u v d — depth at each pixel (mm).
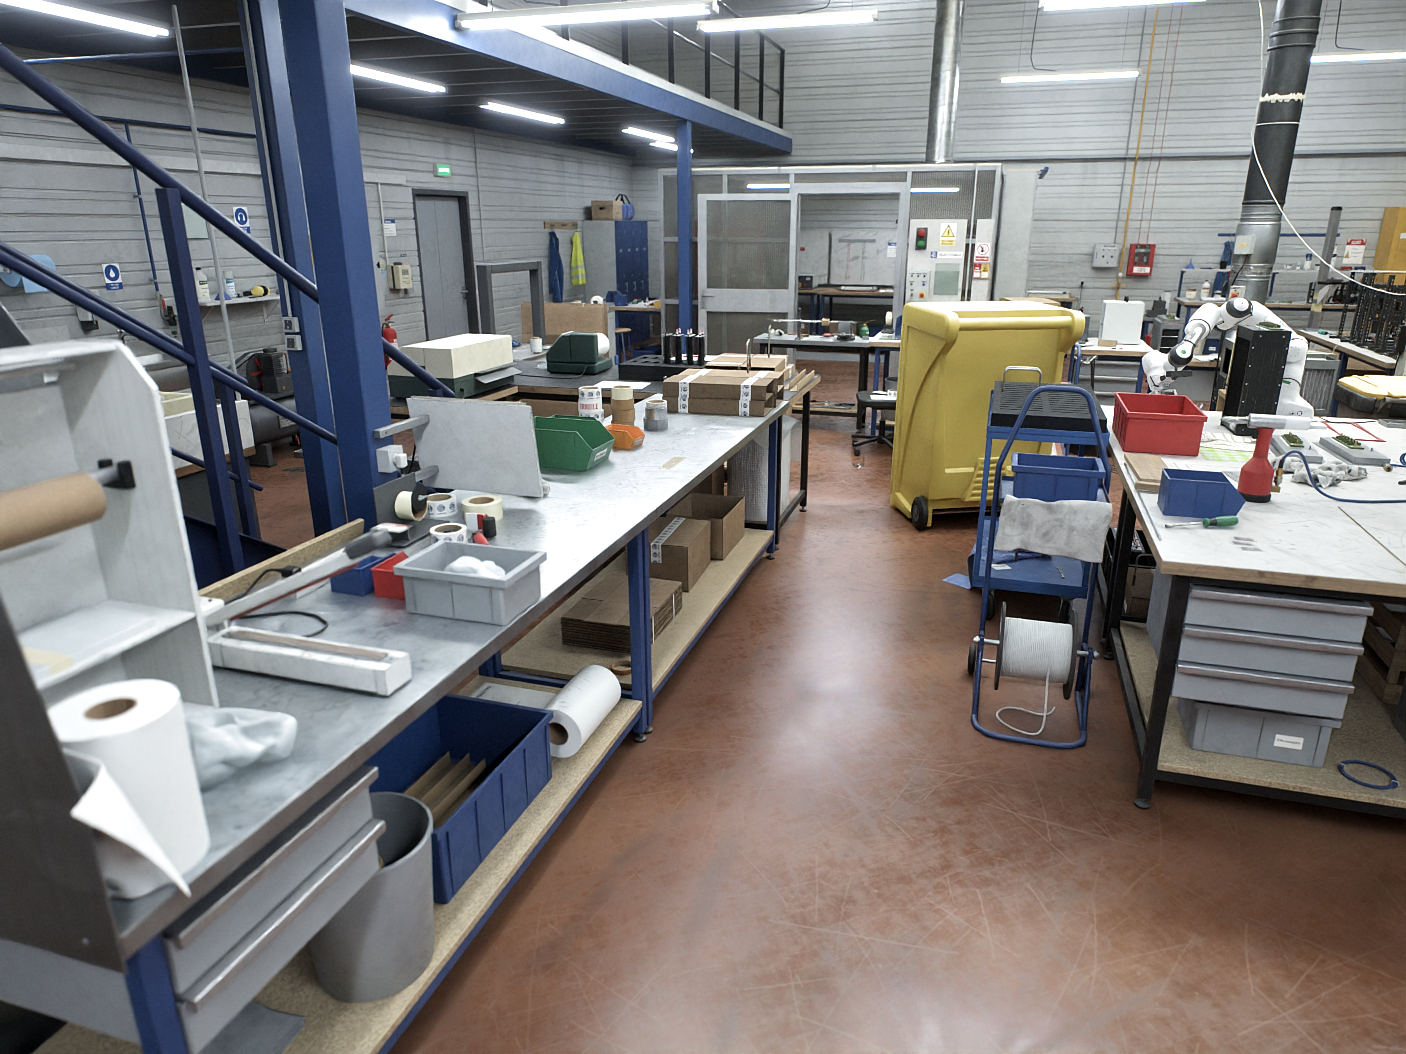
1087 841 2720
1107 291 12584
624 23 7759
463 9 5270
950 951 2308
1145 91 11643
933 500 5414
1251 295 6933
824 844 2705
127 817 1169
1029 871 2594
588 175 12633
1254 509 3040
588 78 6868
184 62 3802
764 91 13131
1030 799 2918
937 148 10500
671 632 3710
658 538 4145
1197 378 7573
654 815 2837
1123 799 2918
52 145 5587
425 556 2232
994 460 5359
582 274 12430
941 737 3269
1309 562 2565
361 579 2259
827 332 13896
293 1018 1902
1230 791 2960
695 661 3835
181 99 6411
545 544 2645
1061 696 3554
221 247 6852
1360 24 10915
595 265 12688
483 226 10226
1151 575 4181
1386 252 11198
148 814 1246
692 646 3712
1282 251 11836
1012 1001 2160
